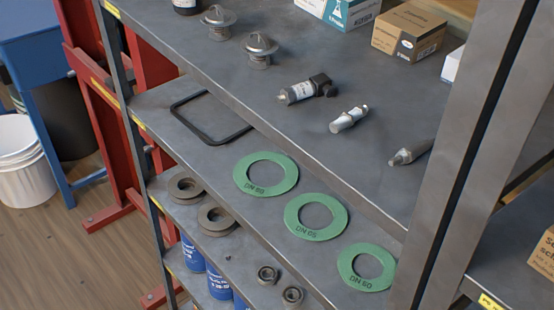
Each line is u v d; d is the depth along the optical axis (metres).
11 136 2.607
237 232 1.407
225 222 1.393
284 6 1.074
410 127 0.800
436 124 0.806
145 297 2.172
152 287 2.264
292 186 1.112
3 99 3.195
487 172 0.511
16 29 1.992
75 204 2.578
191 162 1.170
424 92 0.865
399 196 0.696
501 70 0.460
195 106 1.318
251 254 1.355
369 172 0.728
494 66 0.454
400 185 0.710
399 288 0.720
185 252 1.669
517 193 1.076
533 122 0.450
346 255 0.984
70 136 2.710
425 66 0.920
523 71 0.436
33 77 2.082
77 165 2.799
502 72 0.464
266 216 1.058
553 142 0.778
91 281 2.285
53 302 2.214
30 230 2.484
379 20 0.928
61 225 2.506
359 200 0.705
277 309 1.243
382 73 0.904
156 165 1.783
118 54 1.252
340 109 0.830
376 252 0.990
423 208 0.606
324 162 0.741
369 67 0.917
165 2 1.076
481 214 0.542
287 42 0.975
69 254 2.386
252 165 1.165
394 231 0.676
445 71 0.874
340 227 1.032
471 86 0.480
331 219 1.055
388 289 0.940
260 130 0.831
